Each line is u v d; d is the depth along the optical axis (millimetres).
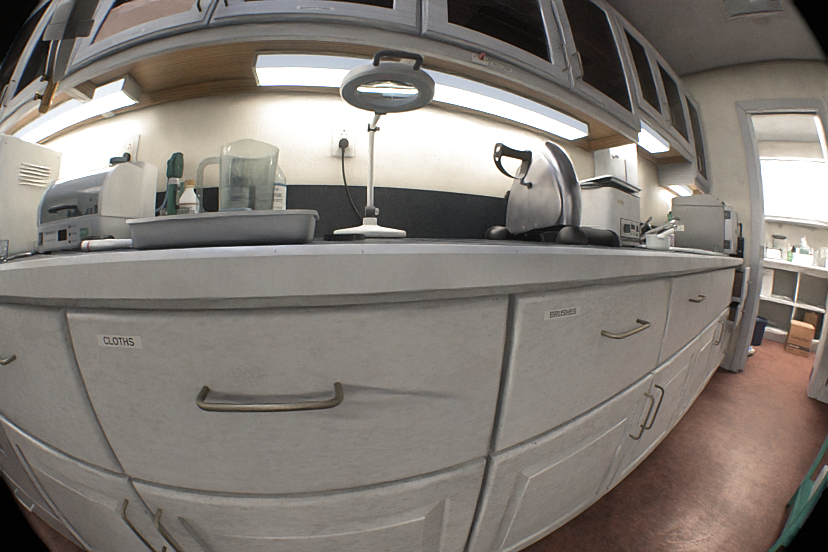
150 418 176
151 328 176
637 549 365
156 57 378
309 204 773
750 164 937
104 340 153
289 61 559
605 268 334
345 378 245
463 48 578
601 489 531
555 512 450
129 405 165
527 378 324
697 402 984
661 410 598
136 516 151
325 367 237
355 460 258
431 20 519
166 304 197
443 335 273
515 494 378
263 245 218
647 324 379
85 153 449
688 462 619
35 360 96
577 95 728
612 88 866
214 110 639
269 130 716
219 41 387
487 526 362
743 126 901
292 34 441
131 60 297
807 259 849
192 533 191
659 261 404
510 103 798
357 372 248
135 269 155
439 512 325
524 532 421
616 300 378
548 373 338
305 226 238
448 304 274
